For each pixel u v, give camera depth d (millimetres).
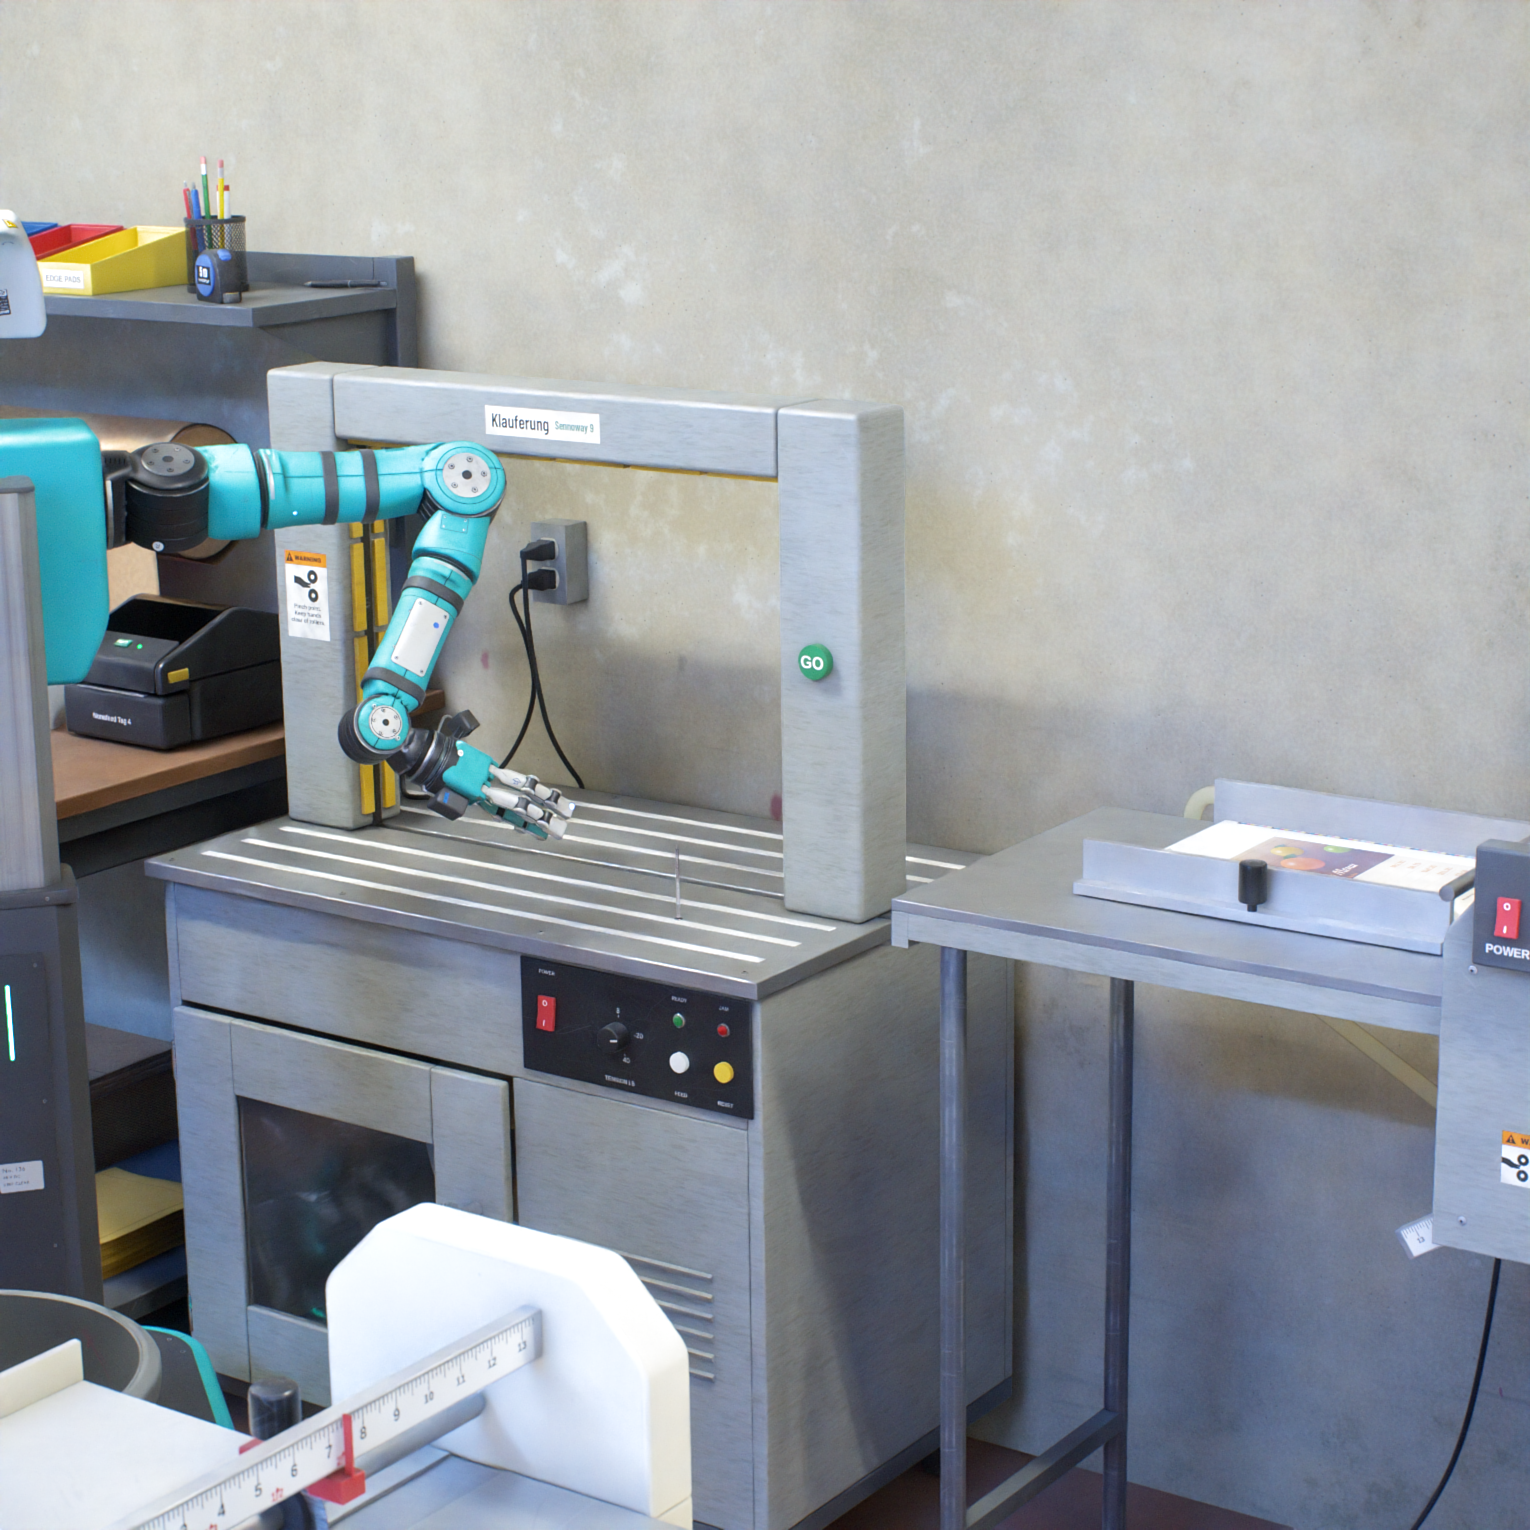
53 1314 3135
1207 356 3652
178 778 3999
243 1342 4022
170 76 4489
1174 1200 3907
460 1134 3731
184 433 4373
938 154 3801
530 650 4194
